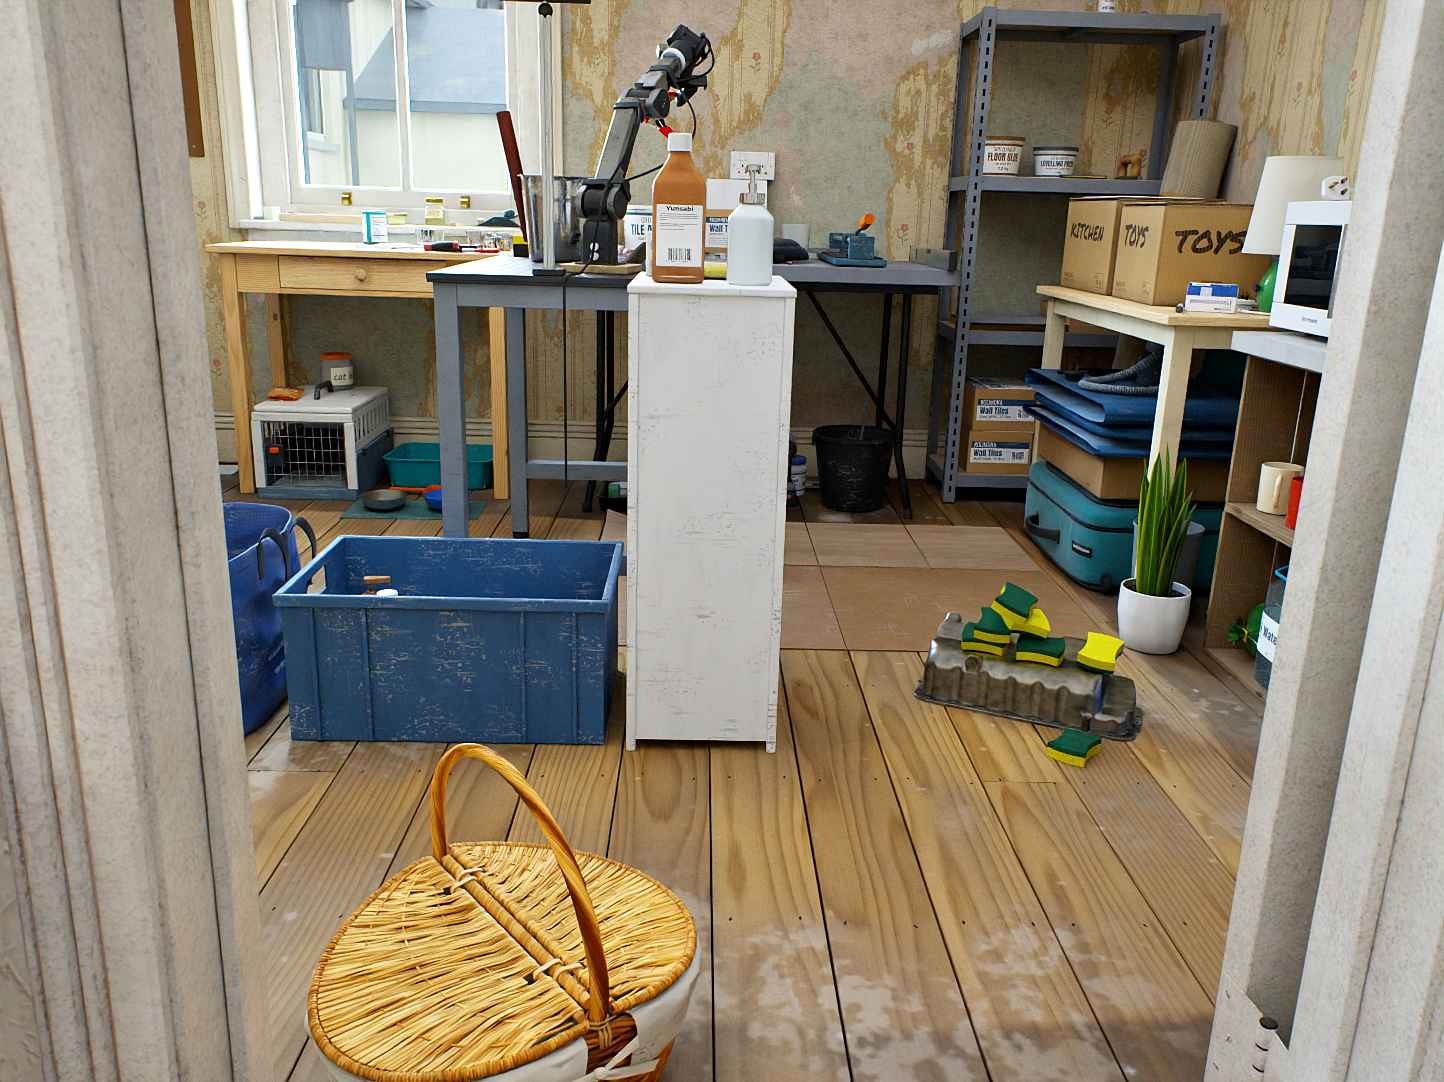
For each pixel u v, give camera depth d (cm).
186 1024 73.3
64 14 57.0
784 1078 128.6
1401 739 75.8
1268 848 94.0
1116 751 210.2
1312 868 95.0
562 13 377.0
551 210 224.9
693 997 141.2
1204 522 293.5
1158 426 261.7
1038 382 346.1
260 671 207.6
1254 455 248.1
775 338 185.7
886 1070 130.3
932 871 169.9
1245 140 339.1
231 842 76.4
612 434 413.5
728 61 382.1
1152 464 264.6
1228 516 251.5
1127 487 293.7
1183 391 257.8
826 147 390.2
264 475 364.6
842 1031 139.1
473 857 131.8
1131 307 271.8
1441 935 73.2
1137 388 292.6
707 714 203.4
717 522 193.8
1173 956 152.2
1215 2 361.5
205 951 75.8
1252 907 96.3
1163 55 381.8
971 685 225.6
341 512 353.5
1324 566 87.3
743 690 202.3
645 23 378.4
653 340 185.3
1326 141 295.3
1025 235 399.7
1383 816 77.4
